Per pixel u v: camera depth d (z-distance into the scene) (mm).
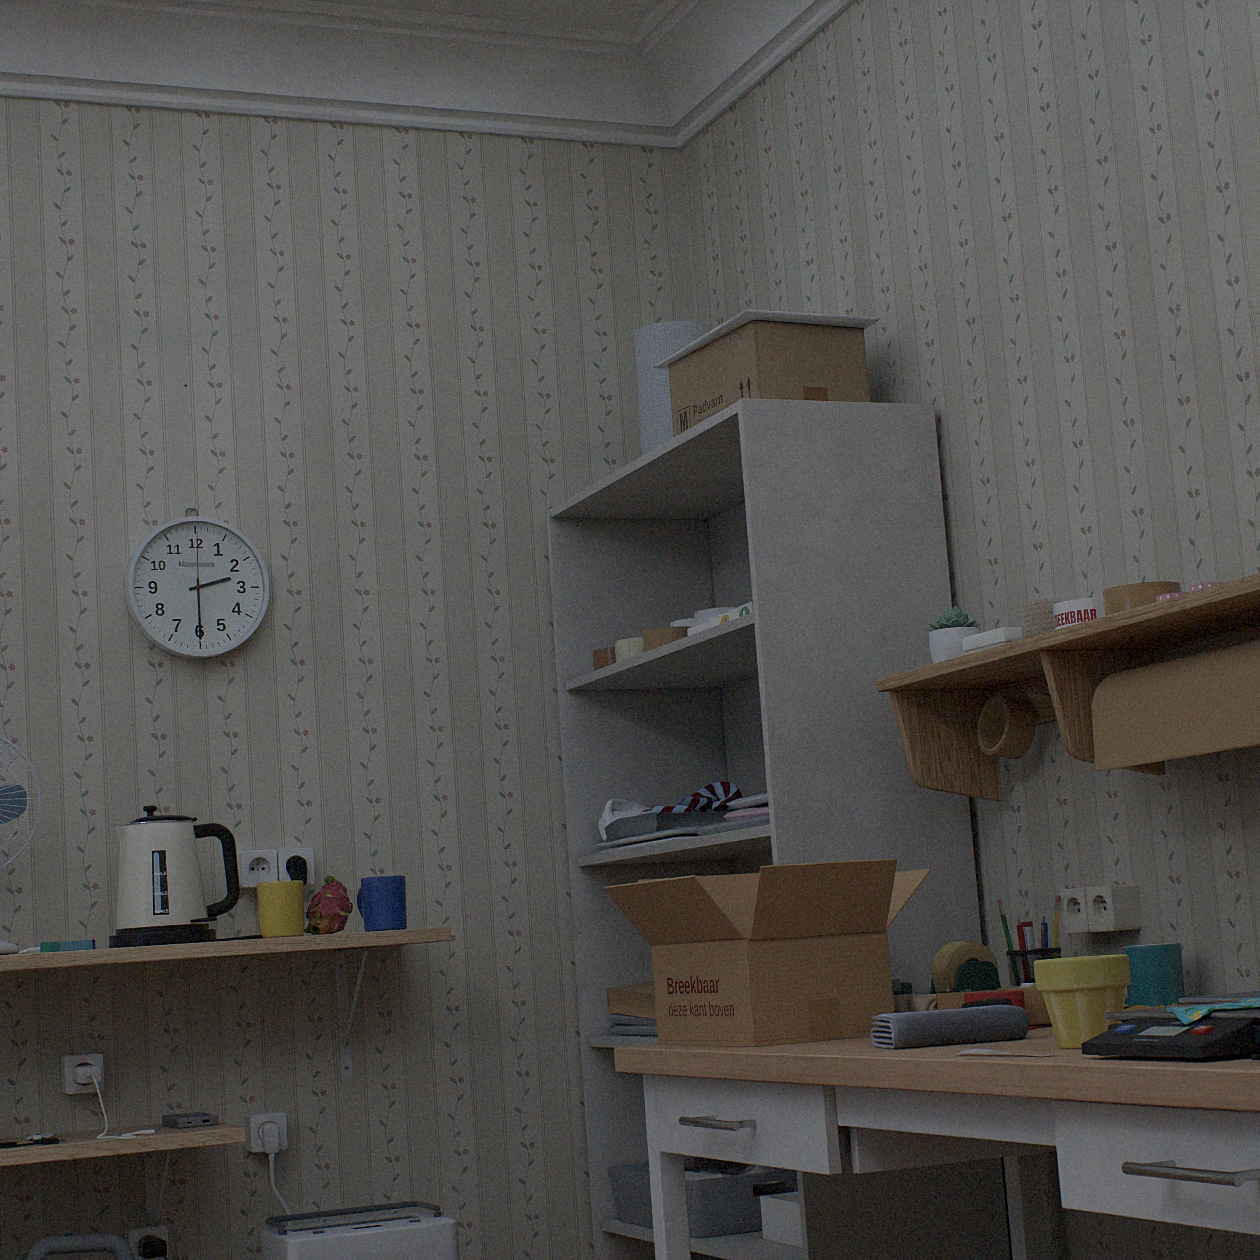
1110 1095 2176
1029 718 3499
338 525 4351
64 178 4248
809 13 4184
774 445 3669
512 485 4502
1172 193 3219
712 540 4578
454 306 4513
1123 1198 2209
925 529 3754
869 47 4019
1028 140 3556
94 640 4139
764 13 4296
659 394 4278
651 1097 3270
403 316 4468
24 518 4124
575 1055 4373
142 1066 4057
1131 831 3326
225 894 4161
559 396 4571
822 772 3612
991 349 3662
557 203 4635
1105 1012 2474
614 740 4441
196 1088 4088
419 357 4467
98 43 4254
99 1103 4019
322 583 4321
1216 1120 2075
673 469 4086
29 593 4107
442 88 4528
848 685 3654
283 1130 4090
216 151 4371
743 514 4445
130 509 4201
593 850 4389
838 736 3633
